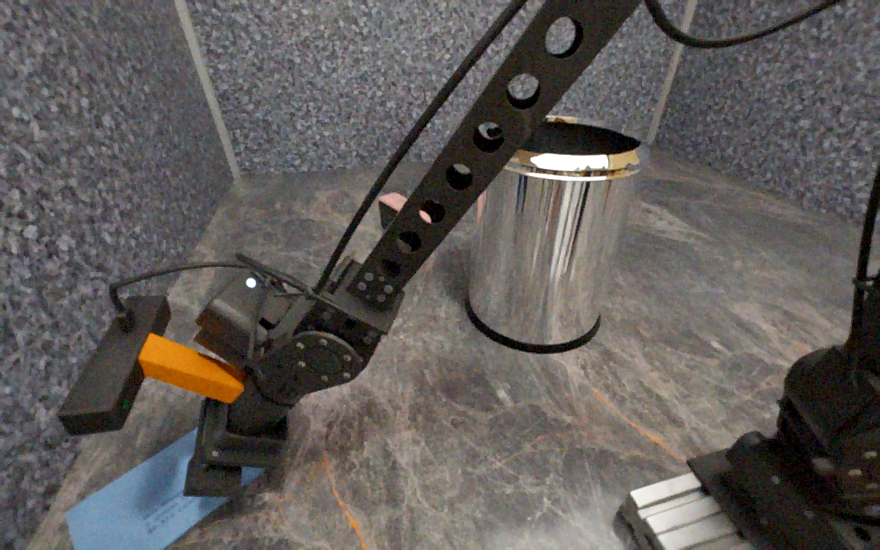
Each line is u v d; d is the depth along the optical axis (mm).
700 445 458
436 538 375
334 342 263
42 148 457
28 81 451
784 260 804
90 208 525
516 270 515
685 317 651
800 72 1000
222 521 387
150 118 725
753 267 782
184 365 312
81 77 546
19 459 373
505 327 581
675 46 1331
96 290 513
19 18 452
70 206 488
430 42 1131
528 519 390
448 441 461
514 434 469
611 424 481
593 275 514
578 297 529
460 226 928
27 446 383
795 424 315
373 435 467
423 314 655
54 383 425
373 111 1197
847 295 704
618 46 1283
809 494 305
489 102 183
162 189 731
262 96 1096
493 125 551
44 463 399
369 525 385
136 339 297
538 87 202
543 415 491
